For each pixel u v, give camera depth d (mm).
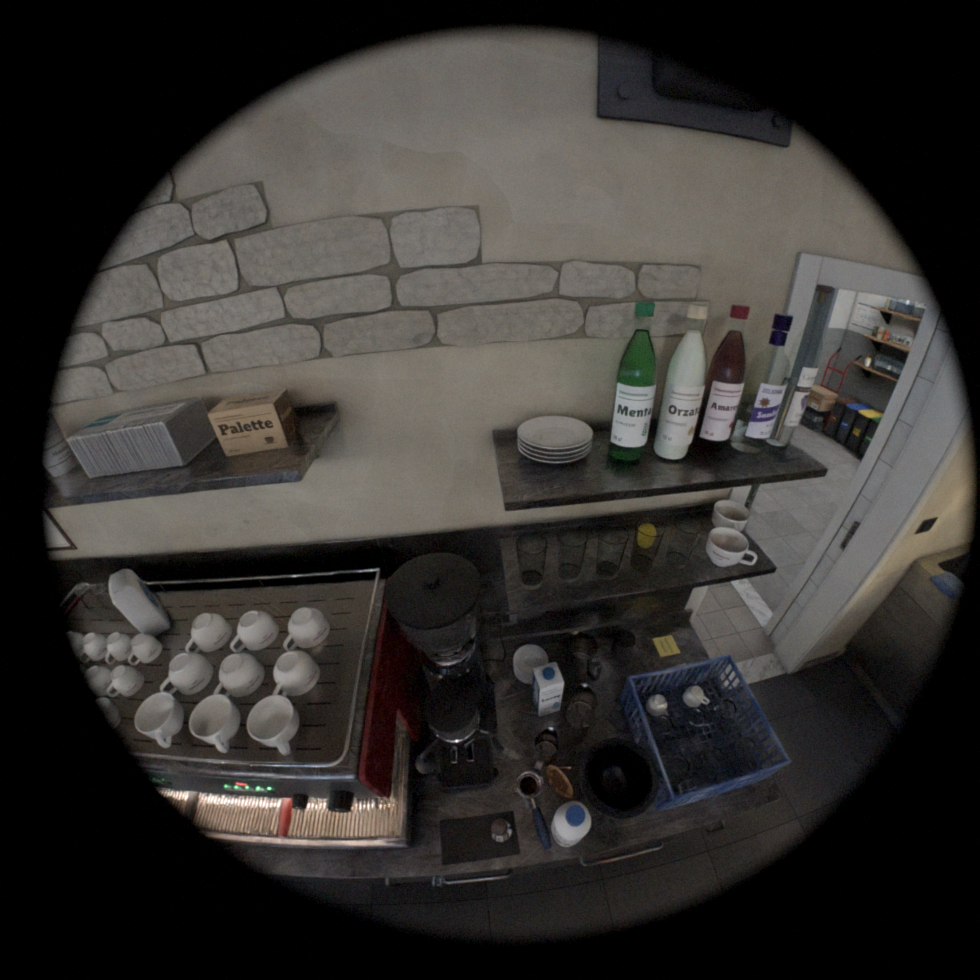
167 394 667
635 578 854
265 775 535
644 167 554
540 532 991
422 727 1056
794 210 603
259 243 544
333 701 657
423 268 615
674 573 860
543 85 469
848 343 4286
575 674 1162
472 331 684
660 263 652
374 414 763
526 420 815
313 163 495
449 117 485
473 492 908
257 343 637
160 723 572
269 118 443
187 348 615
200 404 619
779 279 685
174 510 827
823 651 1890
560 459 721
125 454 541
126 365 607
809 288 687
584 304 685
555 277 645
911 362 1172
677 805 826
